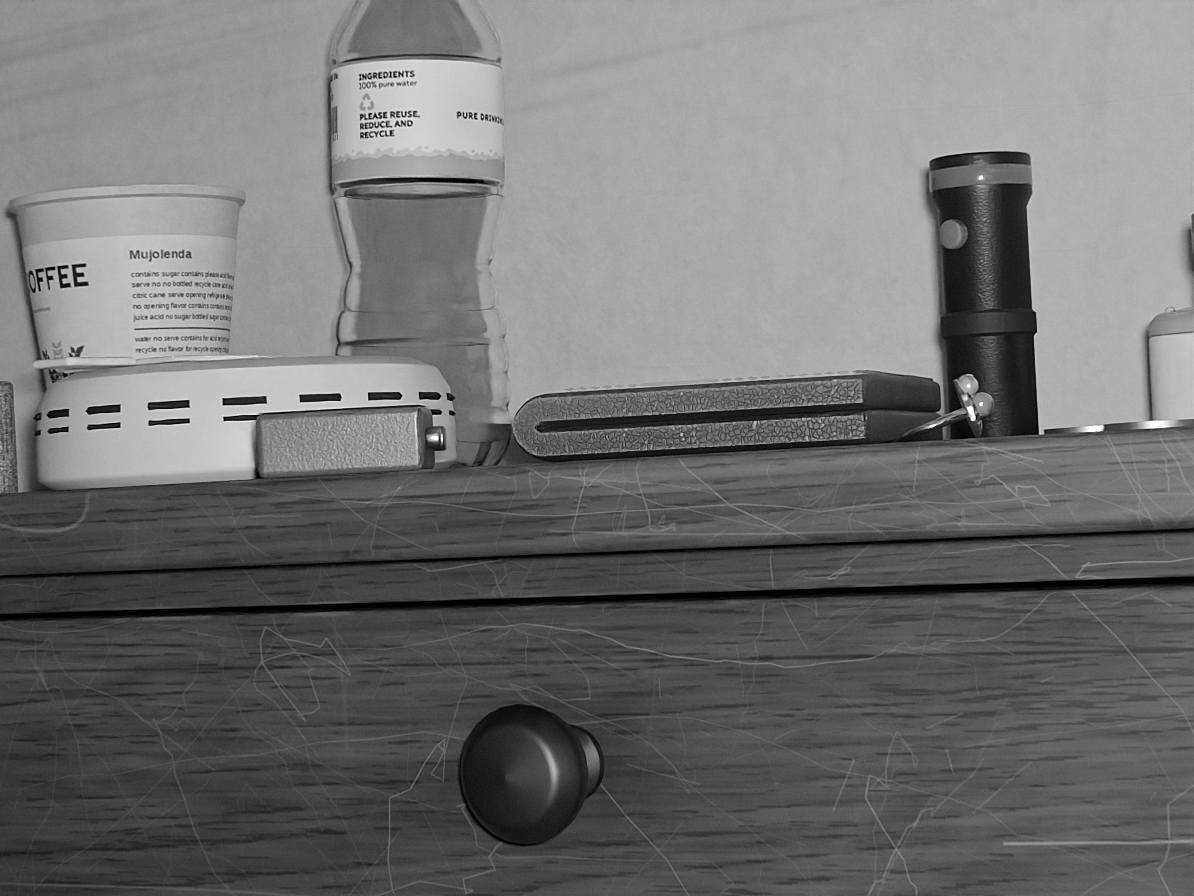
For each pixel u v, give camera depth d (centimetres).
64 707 80.7
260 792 77.5
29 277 106.1
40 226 104.6
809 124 105.3
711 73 107.1
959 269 87.0
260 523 72.8
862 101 104.3
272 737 77.3
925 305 103.2
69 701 80.6
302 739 76.9
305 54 115.6
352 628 76.1
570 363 110.1
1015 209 86.9
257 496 72.9
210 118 117.9
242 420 84.7
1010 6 101.5
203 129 118.0
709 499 66.9
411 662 75.2
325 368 85.9
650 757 72.0
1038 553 67.3
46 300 105.1
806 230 105.4
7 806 81.7
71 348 104.6
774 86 105.9
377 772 75.8
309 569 76.9
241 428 84.7
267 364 85.5
